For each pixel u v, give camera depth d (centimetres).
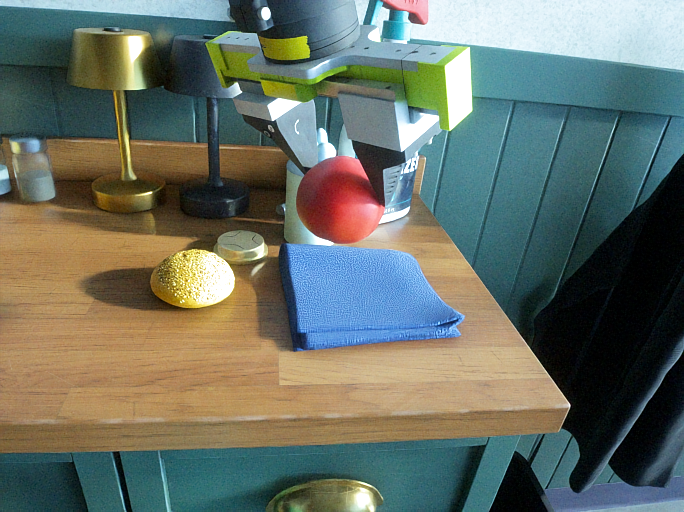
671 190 74.5
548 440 110.8
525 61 66.5
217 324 40.9
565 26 65.7
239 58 30.5
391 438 35.1
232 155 66.8
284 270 48.1
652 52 69.1
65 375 33.9
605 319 89.7
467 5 62.9
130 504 38.2
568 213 80.8
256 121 32.3
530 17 64.6
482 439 39.8
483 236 80.8
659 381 76.7
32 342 36.6
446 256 56.2
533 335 93.6
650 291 82.5
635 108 72.0
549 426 37.0
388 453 40.3
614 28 66.7
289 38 23.8
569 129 73.3
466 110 23.2
